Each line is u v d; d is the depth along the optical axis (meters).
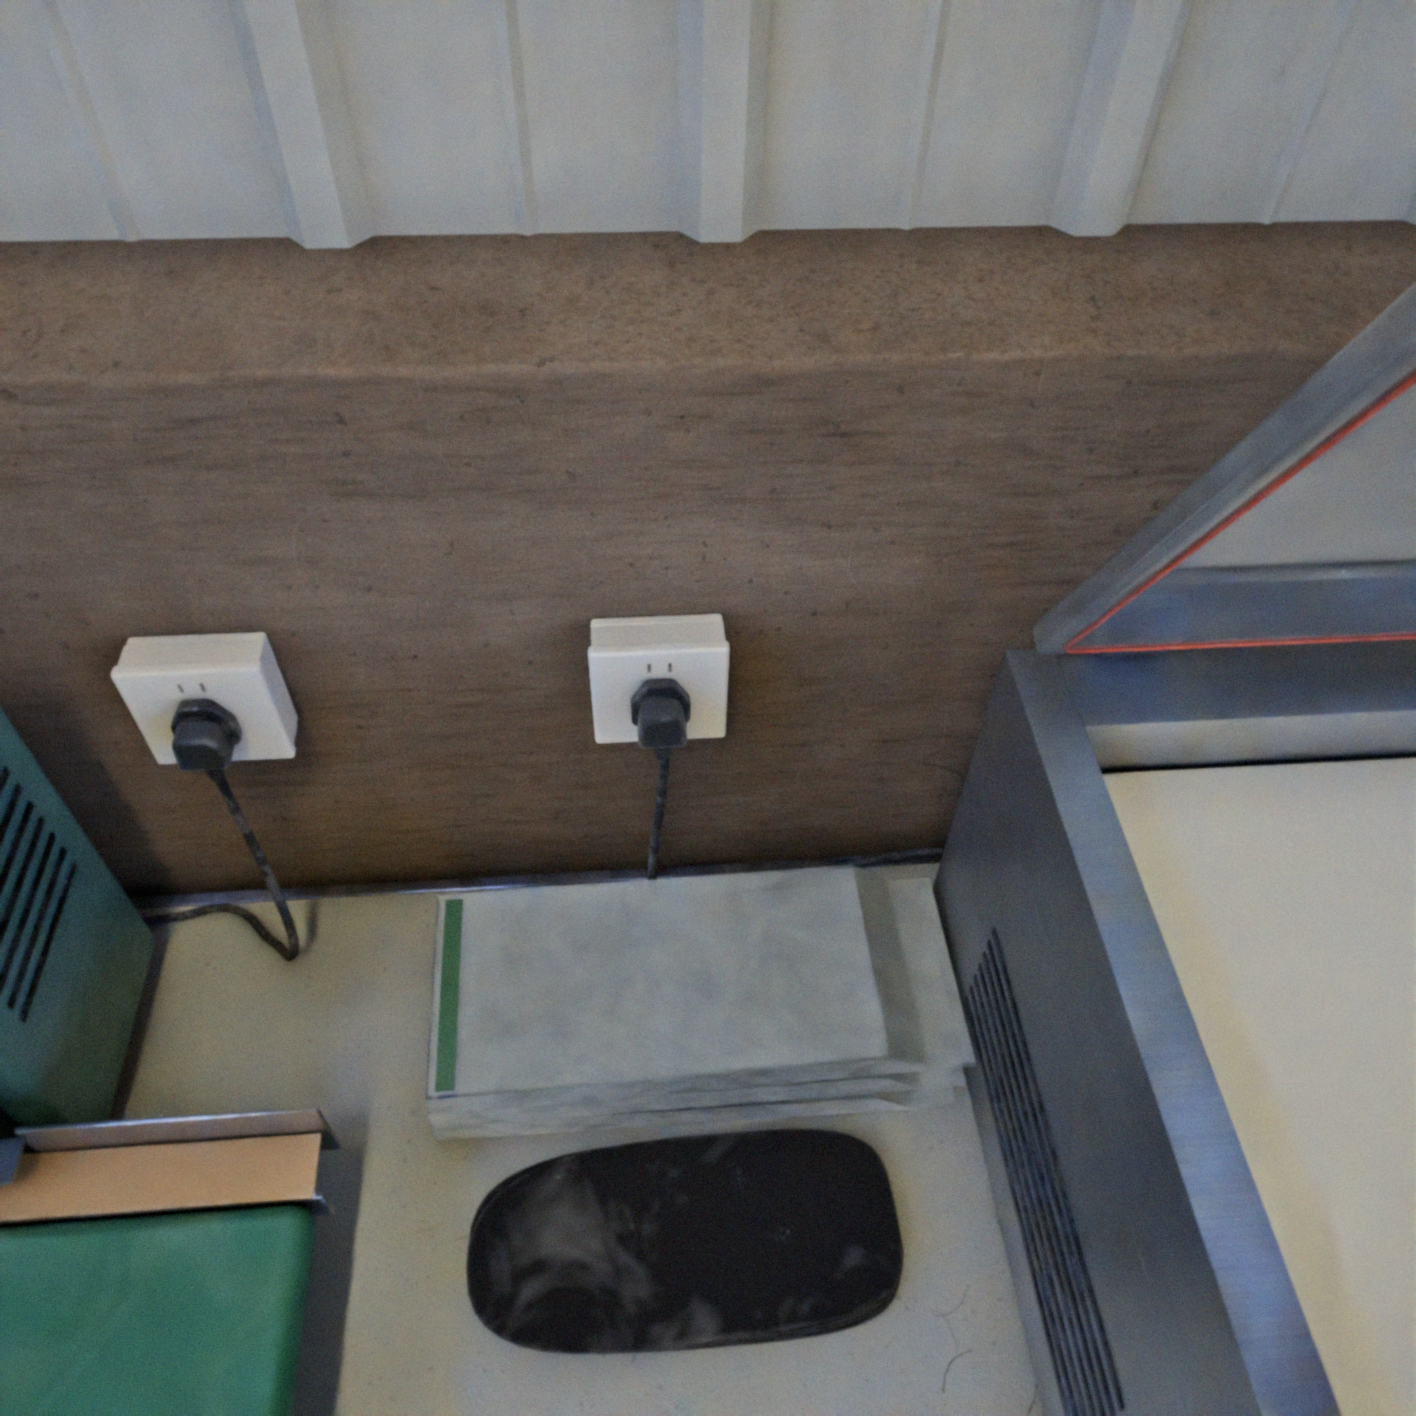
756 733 0.829
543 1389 0.688
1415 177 0.703
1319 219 0.719
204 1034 0.827
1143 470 0.677
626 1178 0.752
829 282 0.655
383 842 0.891
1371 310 0.651
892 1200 0.747
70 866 0.723
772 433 0.635
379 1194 0.758
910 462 0.658
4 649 0.708
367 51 0.603
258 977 0.857
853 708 0.817
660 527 0.678
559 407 0.611
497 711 0.788
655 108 0.636
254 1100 0.797
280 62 0.591
